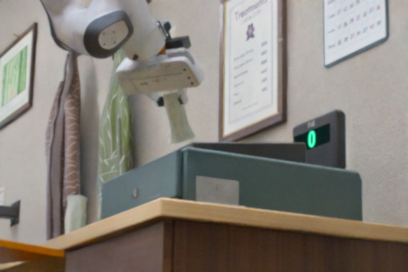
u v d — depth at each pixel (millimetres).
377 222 2058
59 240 2077
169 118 2352
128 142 3040
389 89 2080
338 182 1904
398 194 2012
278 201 1836
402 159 2015
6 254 1714
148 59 2323
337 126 1950
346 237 1856
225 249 1738
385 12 2119
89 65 3580
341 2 2263
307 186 1871
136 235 1786
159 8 3124
